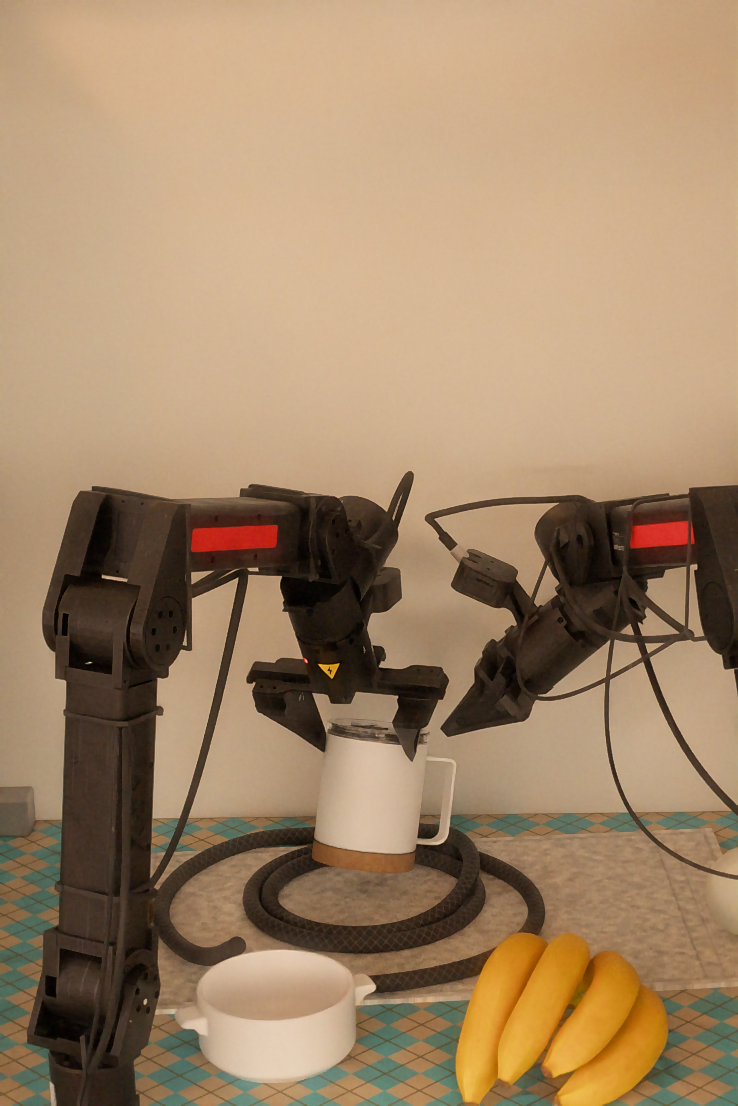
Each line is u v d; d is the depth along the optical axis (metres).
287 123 2.228
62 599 1.827
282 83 2.218
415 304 2.272
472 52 2.205
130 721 1.814
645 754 2.392
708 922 2.175
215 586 2.024
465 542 2.336
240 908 2.227
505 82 2.212
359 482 2.322
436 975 2.072
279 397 2.301
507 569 2.167
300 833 2.354
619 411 2.295
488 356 2.284
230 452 2.318
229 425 2.311
